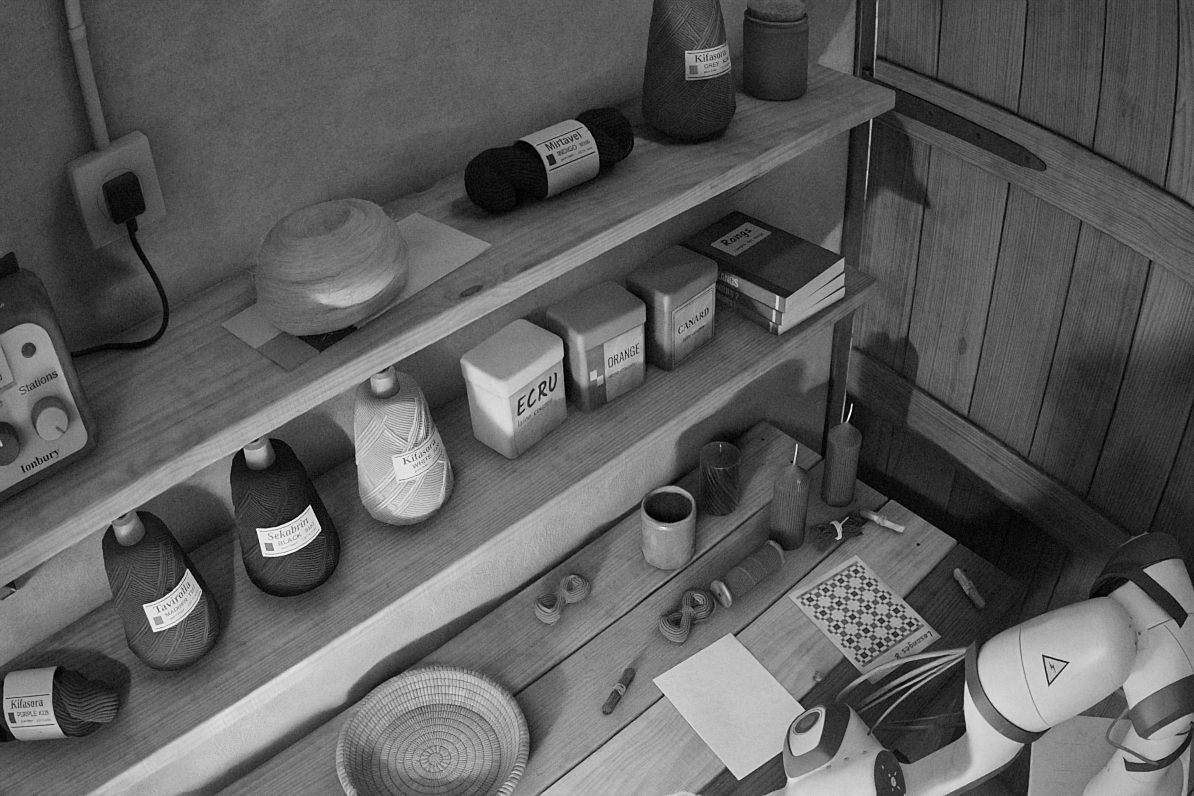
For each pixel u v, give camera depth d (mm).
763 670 1454
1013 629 908
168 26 874
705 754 1353
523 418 1224
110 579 939
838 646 1474
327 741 1407
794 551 1633
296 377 890
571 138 1087
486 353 1212
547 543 1634
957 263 1650
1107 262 1370
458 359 1330
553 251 1025
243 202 1020
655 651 1501
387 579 1106
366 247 908
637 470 1717
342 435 1251
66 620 1070
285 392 874
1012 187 1481
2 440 728
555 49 1209
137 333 972
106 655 1033
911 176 1660
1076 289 1445
